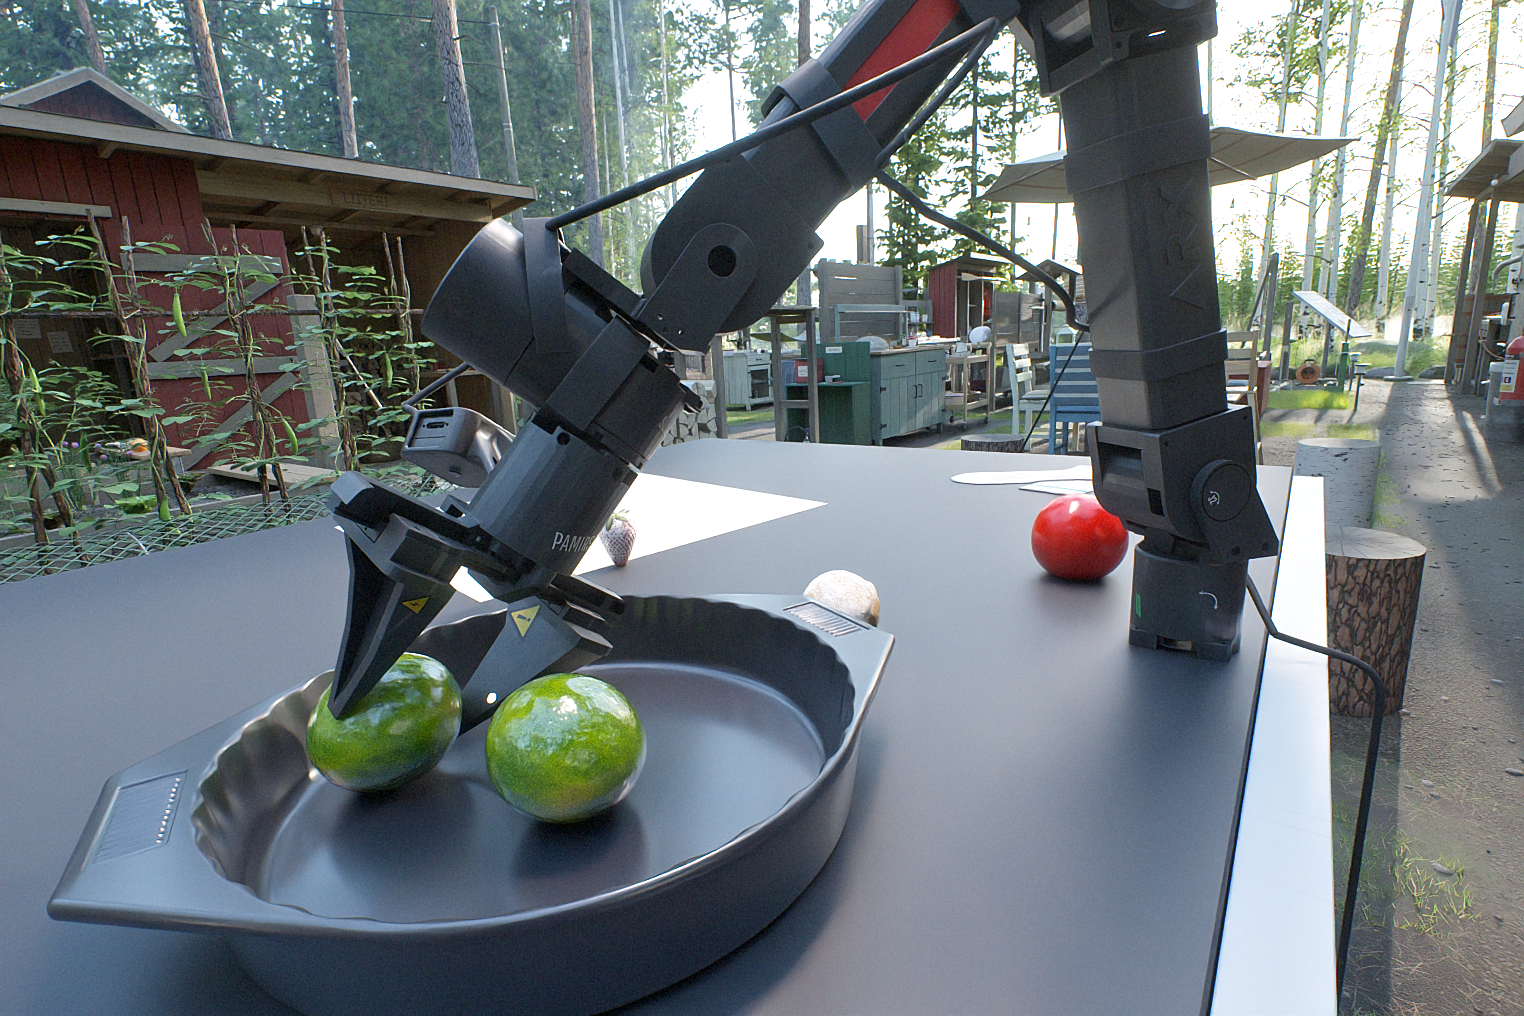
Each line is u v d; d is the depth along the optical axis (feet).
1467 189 29.984
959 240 49.846
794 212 1.073
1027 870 0.902
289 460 18.210
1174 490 1.323
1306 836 0.950
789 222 1.074
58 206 14.984
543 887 0.892
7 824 1.099
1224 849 0.921
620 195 0.925
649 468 3.960
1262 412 23.897
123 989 0.795
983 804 1.031
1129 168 1.200
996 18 1.060
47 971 0.824
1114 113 1.194
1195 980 0.741
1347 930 1.489
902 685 1.390
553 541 1.072
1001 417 27.600
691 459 4.192
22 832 1.078
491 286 1.000
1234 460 1.340
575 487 1.069
